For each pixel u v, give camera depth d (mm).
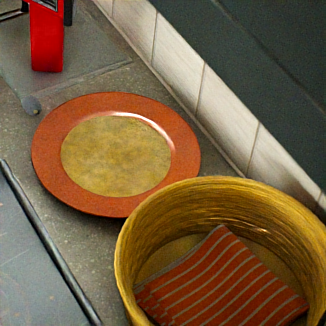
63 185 905
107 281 833
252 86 279
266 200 839
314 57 240
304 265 823
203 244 841
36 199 911
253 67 275
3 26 1140
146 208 813
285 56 253
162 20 1022
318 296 784
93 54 1105
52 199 912
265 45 262
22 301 751
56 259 781
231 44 284
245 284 805
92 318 733
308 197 839
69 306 750
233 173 956
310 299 803
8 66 1077
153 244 846
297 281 834
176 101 1044
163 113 999
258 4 259
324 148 251
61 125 976
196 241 870
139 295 807
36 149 942
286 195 829
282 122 269
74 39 1126
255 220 857
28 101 999
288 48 251
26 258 788
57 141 957
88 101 1008
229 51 286
